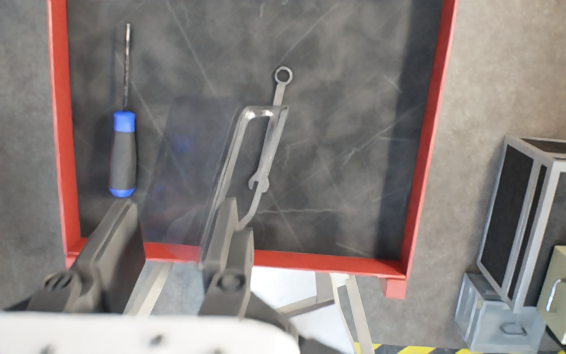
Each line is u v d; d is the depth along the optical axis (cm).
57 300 13.6
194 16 52.5
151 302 93.3
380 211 59.8
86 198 59.7
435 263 153.9
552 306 116.3
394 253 61.7
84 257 15.0
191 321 10.9
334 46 53.3
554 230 118.3
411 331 162.6
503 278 133.9
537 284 123.4
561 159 115.7
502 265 135.2
